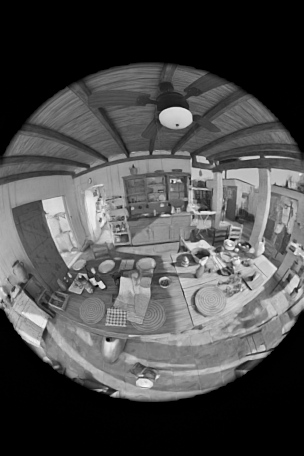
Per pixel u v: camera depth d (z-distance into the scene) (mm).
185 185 2539
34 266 749
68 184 2018
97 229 3718
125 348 560
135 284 783
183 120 275
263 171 728
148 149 1960
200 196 6551
